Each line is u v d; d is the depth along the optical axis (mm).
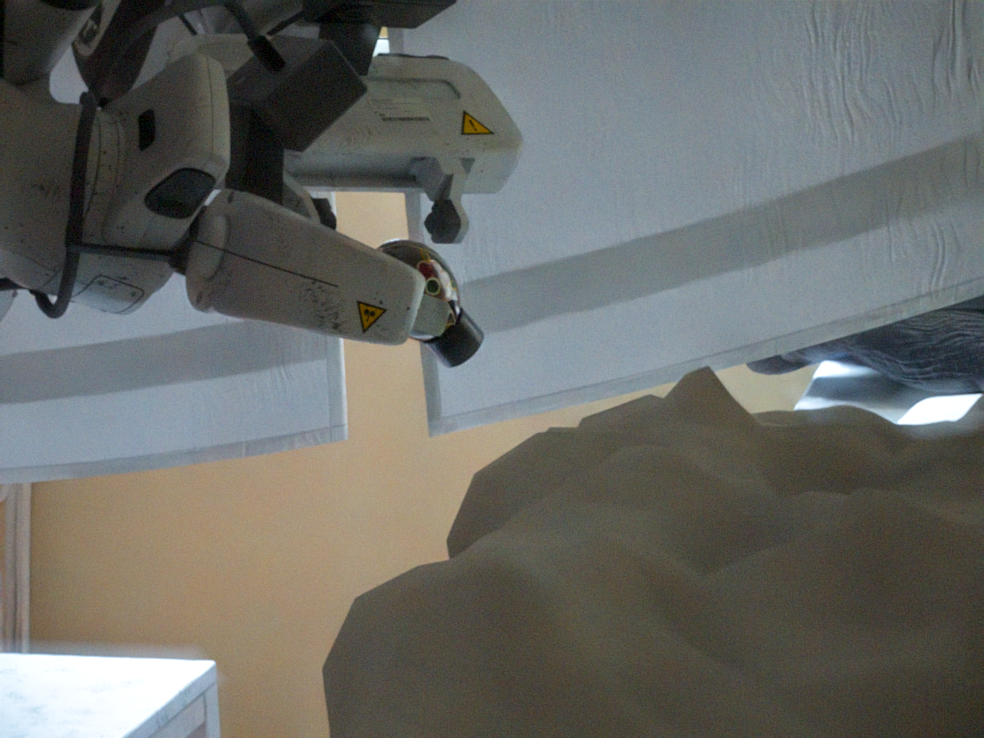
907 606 697
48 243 1058
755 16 1539
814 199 1544
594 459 839
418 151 1243
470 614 653
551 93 1617
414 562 3306
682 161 1582
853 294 1544
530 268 1648
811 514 739
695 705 655
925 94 1500
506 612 652
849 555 711
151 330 1816
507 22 1623
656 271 1604
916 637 683
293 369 1760
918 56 1497
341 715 663
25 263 1066
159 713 1729
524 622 651
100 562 3528
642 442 848
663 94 1580
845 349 2174
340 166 1240
